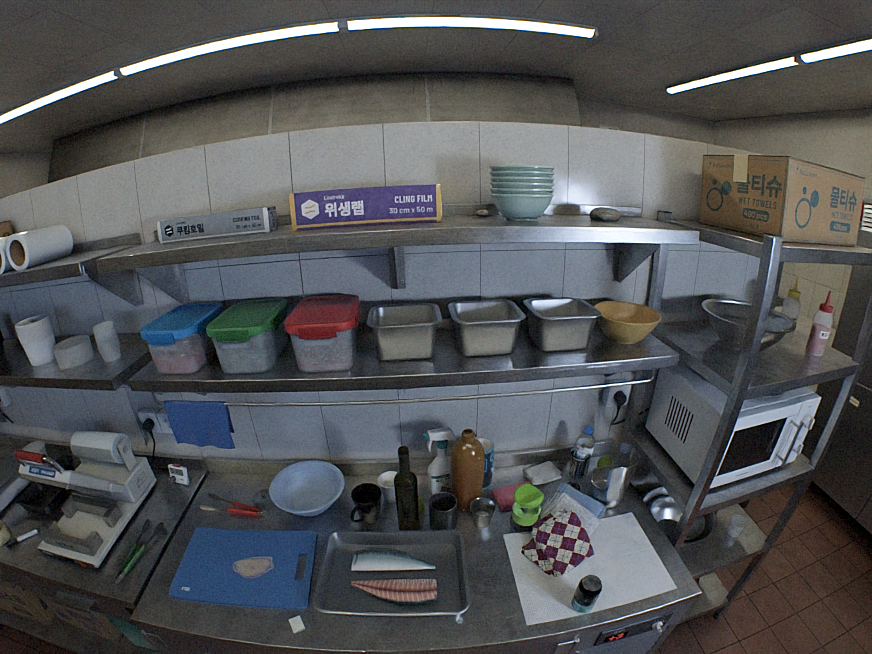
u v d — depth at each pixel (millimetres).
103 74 1381
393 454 1274
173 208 967
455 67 2277
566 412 1249
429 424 1237
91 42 1059
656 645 821
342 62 2054
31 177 2469
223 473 1260
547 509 1030
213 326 847
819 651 873
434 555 955
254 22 1317
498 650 719
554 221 848
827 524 1450
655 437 1166
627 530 959
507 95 2385
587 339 923
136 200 949
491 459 1164
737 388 729
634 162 978
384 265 1057
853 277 1406
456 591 841
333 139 936
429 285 1081
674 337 1027
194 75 1827
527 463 1289
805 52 1100
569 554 876
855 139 1649
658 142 957
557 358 905
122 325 1078
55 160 2285
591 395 1232
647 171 987
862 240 1327
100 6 843
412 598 807
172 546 922
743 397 730
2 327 1051
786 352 866
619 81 2325
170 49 1381
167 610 720
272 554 932
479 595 826
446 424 1240
